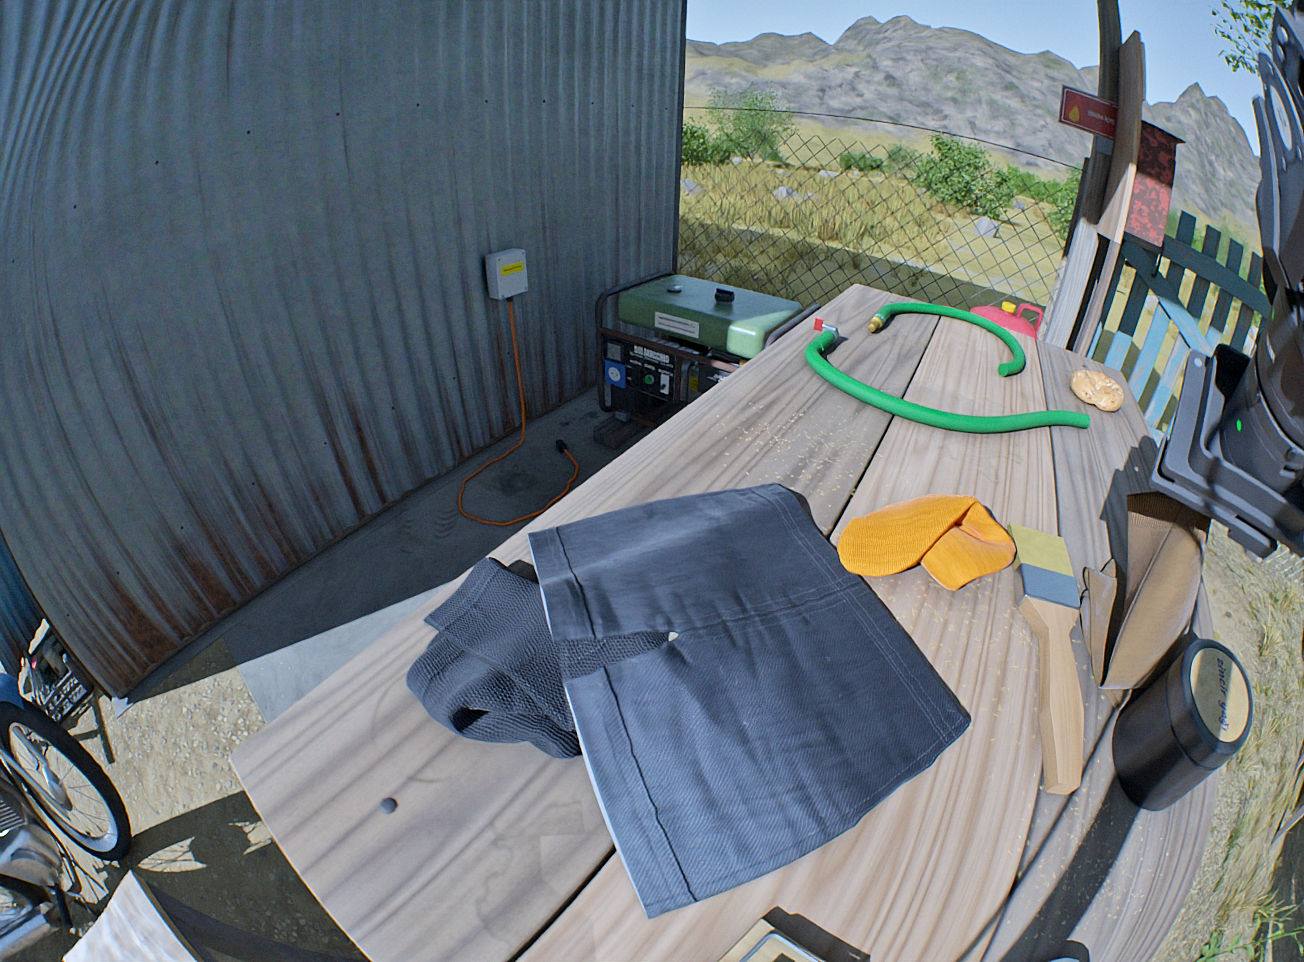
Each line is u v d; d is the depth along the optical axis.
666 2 1.530
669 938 0.146
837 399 0.522
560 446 1.730
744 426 0.470
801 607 0.290
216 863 0.504
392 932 0.130
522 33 1.154
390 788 0.190
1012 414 0.517
